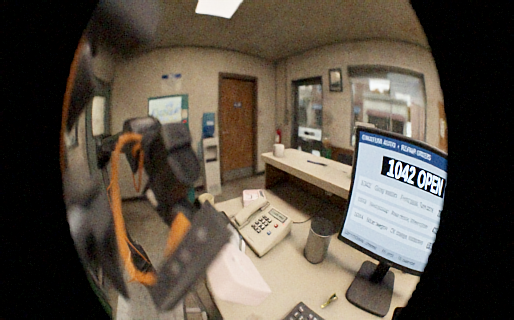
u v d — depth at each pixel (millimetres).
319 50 2285
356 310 145
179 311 272
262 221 568
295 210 720
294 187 978
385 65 1071
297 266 392
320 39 1995
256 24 1860
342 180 505
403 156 156
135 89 1753
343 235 328
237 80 3108
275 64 3553
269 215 597
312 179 588
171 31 1567
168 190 143
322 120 2515
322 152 2288
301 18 1543
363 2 642
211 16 1527
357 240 277
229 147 3244
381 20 658
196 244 92
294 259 424
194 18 1465
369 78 1442
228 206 769
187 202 193
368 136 258
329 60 2135
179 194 153
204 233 96
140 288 260
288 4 1294
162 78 2079
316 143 2878
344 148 2120
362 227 268
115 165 64
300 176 654
